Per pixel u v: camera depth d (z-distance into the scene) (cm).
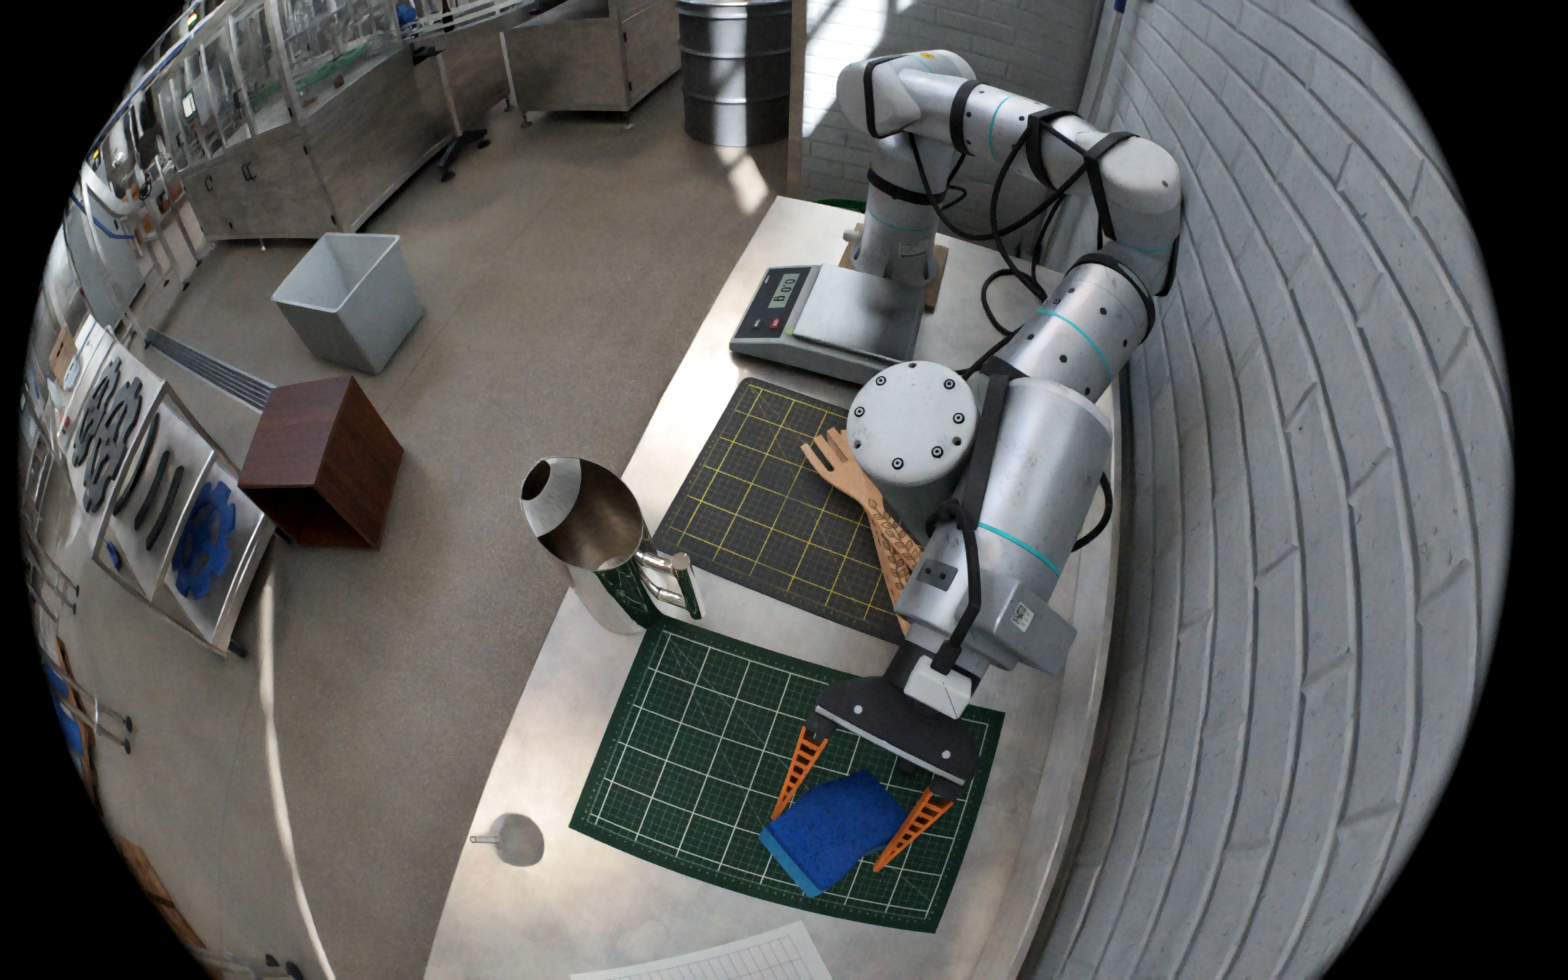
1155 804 46.0
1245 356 52.8
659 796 64.6
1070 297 53.0
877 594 77.8
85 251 168.4
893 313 93.1
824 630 75.7
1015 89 164.3
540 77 282.5
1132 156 47.5
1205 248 65.4
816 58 180.7
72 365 121.8
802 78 189.6
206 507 157.2
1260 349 49.1
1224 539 51.7
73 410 103.4
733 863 60.5
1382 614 21.8
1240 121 49.4
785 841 37.1
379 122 232.0
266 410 153.5
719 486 85.5
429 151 282.4
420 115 259.9
